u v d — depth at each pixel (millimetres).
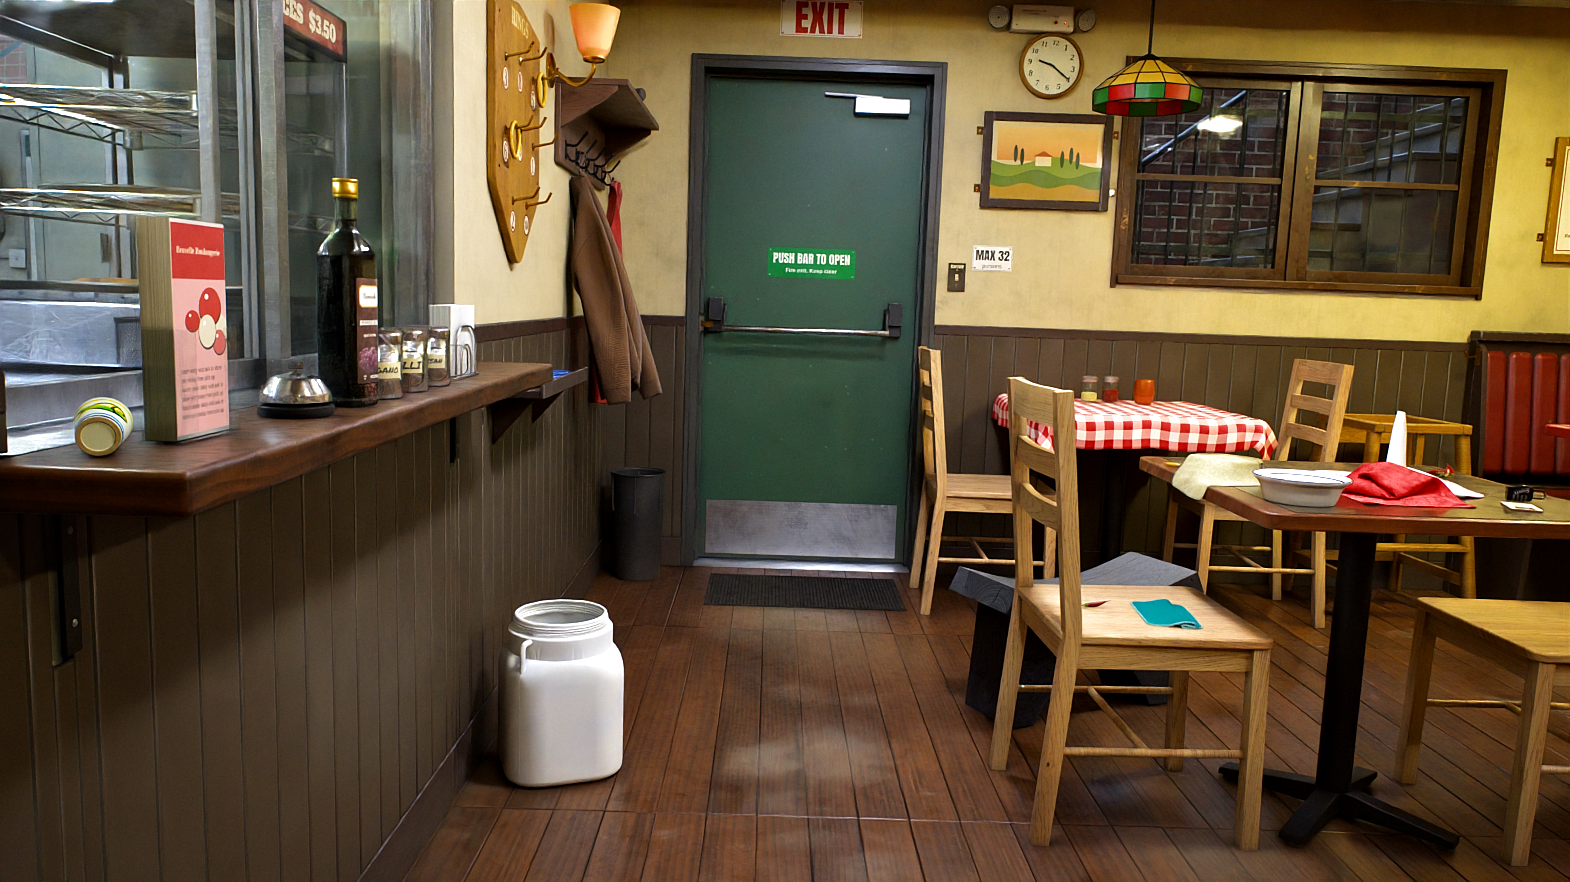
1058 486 2206
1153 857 2257
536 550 3196
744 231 4505
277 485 1495
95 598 1096
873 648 3557
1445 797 2589
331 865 1727
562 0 3373
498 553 2743
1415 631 2635
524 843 2227
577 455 3833
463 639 2446
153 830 1214
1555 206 4368
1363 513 2050
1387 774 2709
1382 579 4570
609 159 3935
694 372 4444
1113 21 4291
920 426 4478
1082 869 2199
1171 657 2257
